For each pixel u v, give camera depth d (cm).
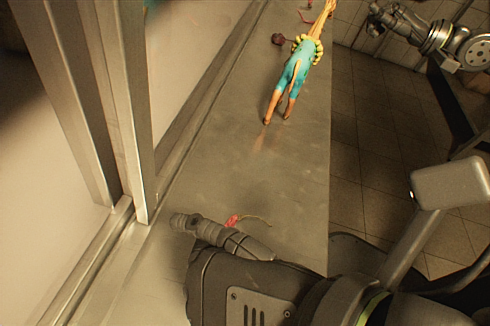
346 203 135.8
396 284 12.1
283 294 13.0
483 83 195.8
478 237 142.1
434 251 129.6
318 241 33.8
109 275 25.4
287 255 31.7
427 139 190.4
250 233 32.4
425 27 48.0
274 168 39.9
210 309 15.0
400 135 185.7
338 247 90.1
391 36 245.6
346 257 88.4
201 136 40.3
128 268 25.5
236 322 14.0
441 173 10.5
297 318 11.7
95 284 24.0
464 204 10.1
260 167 39.4
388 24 48.5
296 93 40.3
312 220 35.6
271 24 72.4
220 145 40.3
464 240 138.5
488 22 222.4
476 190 9.8
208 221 18.7
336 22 247.0
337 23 247.5
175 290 26.6
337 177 146.0
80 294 22.8
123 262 26.4
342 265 86.3
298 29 74.4
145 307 25.2
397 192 149.4
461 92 194.8
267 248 16.2
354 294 10.8
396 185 152.8
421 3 222.9
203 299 15.3
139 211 27.0
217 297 14.8
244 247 16.0
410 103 218.2
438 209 10.7
